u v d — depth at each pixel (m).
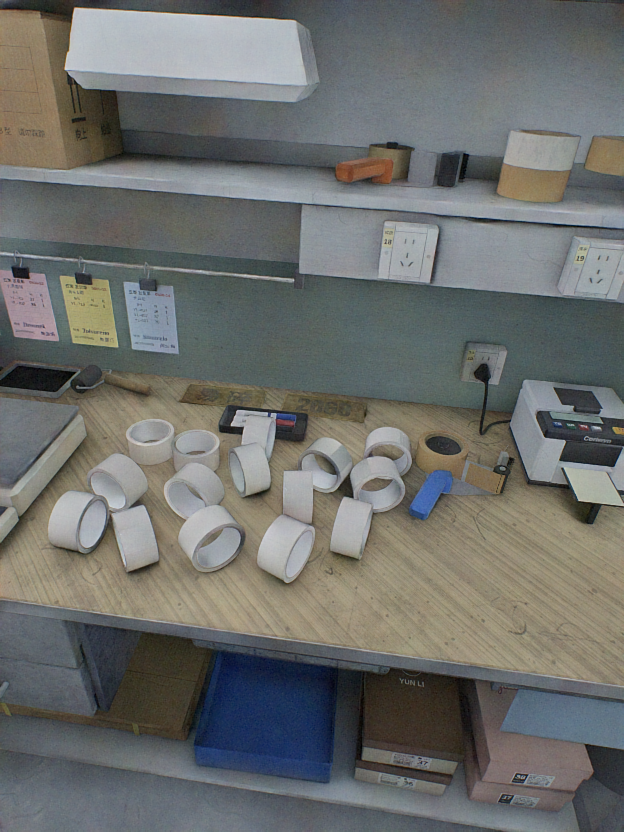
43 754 1.199
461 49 0.947
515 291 0.913
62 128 0.866
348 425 1.230
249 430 1.046
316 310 1.239
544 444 1.021
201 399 1.290
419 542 0.935
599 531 0.982
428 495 0.979
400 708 1.128
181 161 1.032
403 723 1.103
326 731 1.260
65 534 0.825
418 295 1.191
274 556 0.803
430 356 1.266
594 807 1.313
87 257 1.237
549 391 1.126
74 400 1.258
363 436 1.196
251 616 0.793
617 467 1.029
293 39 0.768
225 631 0.772
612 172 0.845
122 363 1.379
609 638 0.793
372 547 0.920
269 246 1.174
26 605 0.797
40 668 0.909
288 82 0.789
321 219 0.888
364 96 1.002
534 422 1.073
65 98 0.865
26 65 0.821
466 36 0.936
